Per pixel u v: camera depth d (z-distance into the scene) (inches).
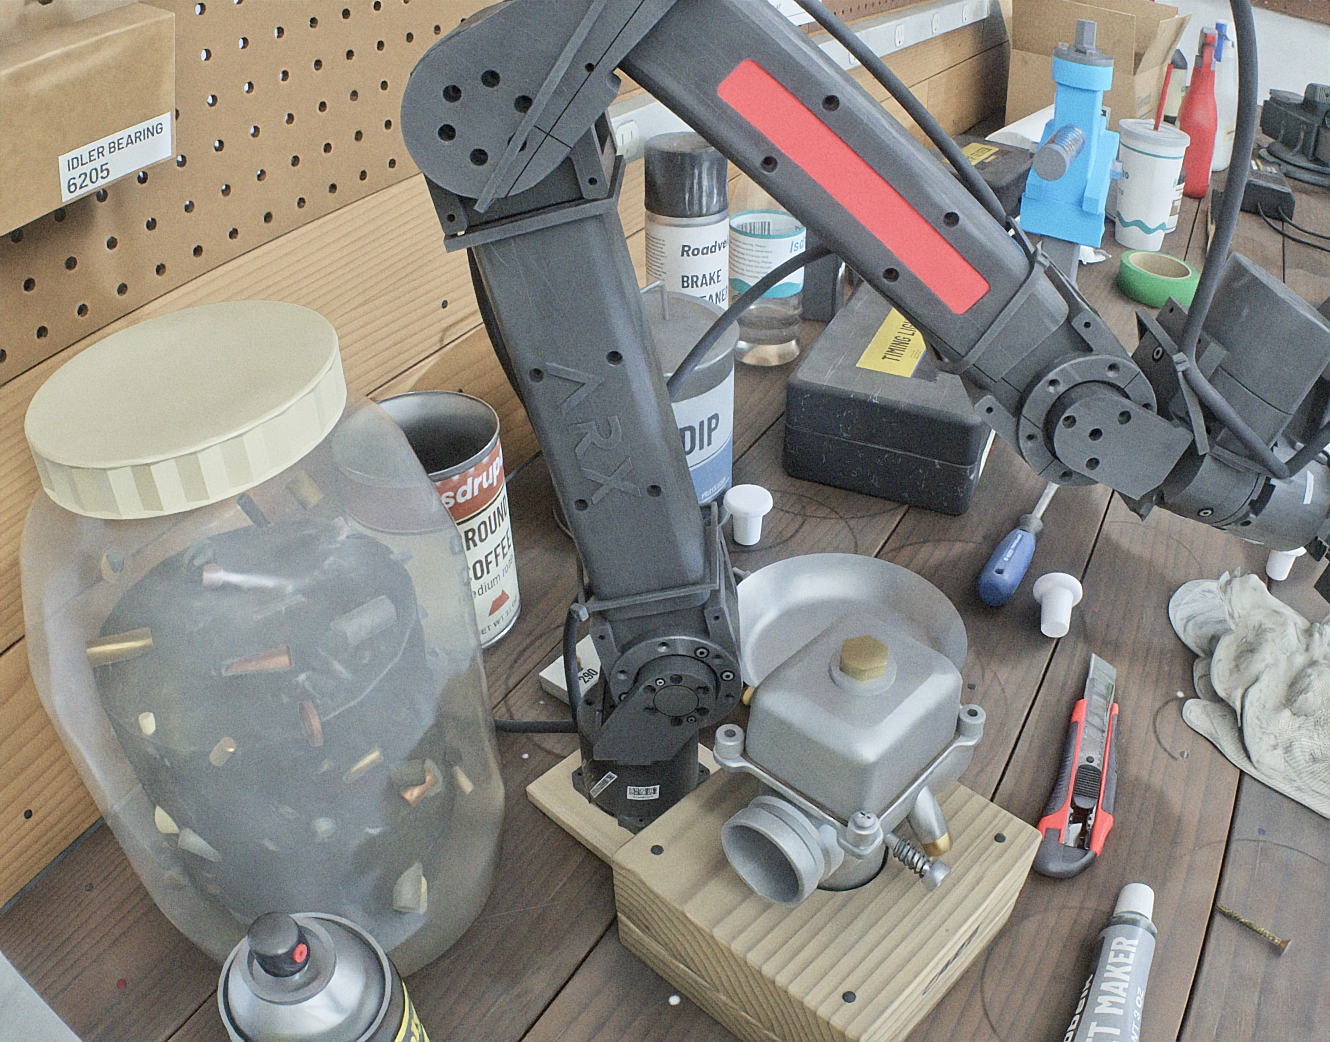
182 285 19.81
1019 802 21.93
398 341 26.34
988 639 26.31
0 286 15.86
